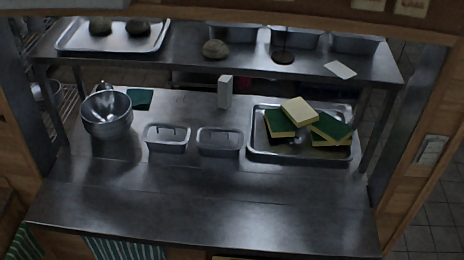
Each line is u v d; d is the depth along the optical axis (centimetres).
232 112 153.5
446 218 233.7
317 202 122.9
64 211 114.9
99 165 129.7
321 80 105.5
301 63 108.0
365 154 126.7
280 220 117.3
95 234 111.3
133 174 127.7
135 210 117.2
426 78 89.9
